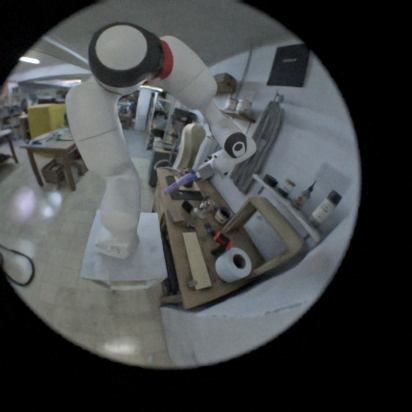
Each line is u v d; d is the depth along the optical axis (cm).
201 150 153.9
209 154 135.0
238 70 82.9
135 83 14.6
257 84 66.0
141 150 373.5
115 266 39.7
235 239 63.5
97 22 51.7
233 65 88.1
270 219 40.4
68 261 80.7
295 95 39.9
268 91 58.1
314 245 28.0
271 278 32.2
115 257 43.0
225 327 15.5
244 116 70.0
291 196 47.3
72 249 92.5
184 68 16.7
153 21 59.7
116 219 22.5
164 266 45.4
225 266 41.5
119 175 30.9
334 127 22.5
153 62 12.3
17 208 90.3
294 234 34.2
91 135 17.7
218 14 37.3
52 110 169.0
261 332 7.8
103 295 68.8
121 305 66.5
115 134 21.0
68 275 70.0
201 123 157.9
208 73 18.4
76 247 96.3
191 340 23.6
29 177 141.3
